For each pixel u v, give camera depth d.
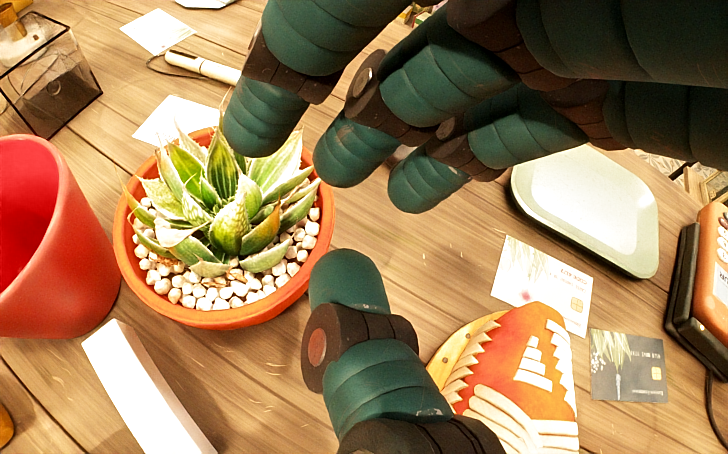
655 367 0.234
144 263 0.143
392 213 0.264
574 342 0.237
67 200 0.135
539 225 0.279
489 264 0.256
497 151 0.071
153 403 0.161
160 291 0.139
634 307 0.258
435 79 0.053
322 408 0.198
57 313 0.147
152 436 0.153
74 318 0.164
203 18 0.350
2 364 0.170
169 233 0.121
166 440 0.154
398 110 0.063
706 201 1.016
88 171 0.244
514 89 0.064
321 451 0.186
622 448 0.203
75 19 0.334
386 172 0.280
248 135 0.071
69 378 0.177
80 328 0.178
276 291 0.140
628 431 0.209
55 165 0.149
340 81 0.322
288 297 0.141
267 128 0.069
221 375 0.197
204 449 0.161
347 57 0.053
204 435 0.178
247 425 0.187
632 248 0.280
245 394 0.194
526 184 0.289
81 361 0.184
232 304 0.143
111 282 0.193
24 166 0.156
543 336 0.176
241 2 0.372
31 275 0.117
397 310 0.231
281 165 0.159
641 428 0.211
